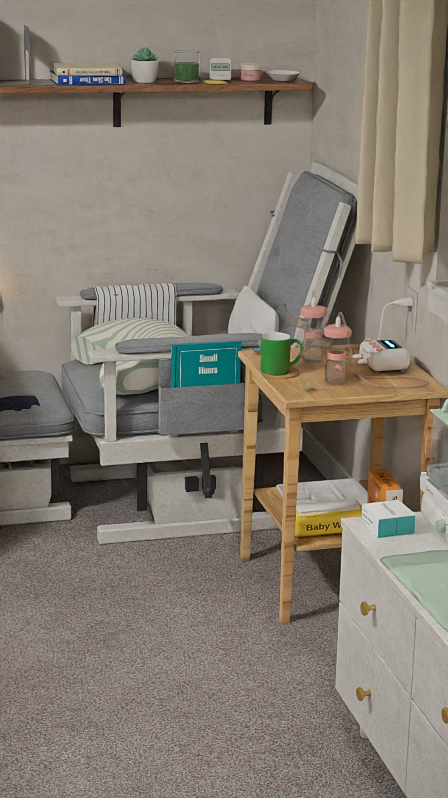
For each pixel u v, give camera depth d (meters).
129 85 4.536
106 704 3.560
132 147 4.777
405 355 3.984
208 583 4.193
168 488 4.436
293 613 4.028
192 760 3.337
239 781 3.262
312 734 3.450
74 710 3.531
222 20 4.725
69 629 3.917
